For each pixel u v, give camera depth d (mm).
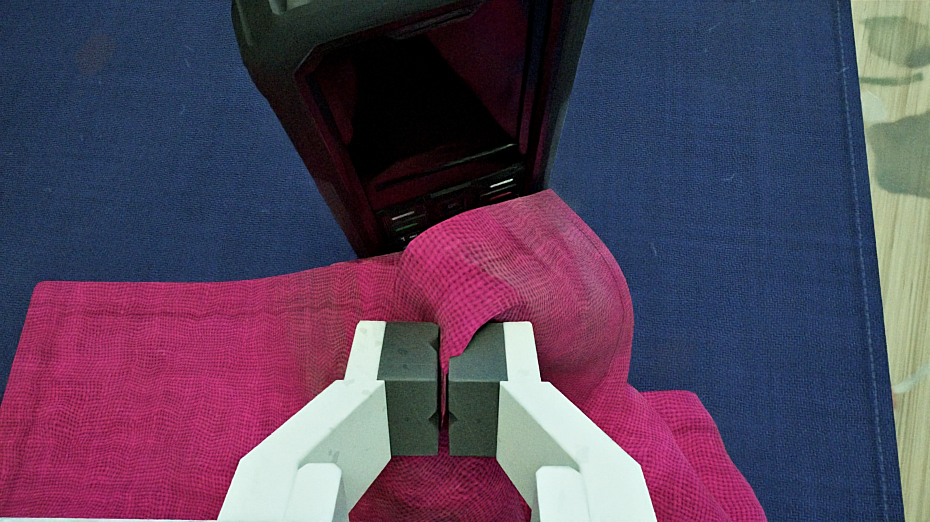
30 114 240
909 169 216
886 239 209
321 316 168
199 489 185
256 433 187
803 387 192
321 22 91
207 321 206
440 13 96
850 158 216
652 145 222
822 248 206
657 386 195
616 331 168
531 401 90
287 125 113
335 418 87
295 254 215
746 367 195
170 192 226
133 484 189
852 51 230
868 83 228
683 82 230
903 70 229
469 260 105
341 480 78
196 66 243
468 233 109
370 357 99
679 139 222
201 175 227
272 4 90
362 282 152
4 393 203
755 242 208
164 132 234
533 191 175
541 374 156
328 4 90
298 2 89
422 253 106
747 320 200
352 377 95
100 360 206
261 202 223
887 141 220
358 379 94
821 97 225
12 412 201
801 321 199
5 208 227
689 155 220
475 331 100
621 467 78
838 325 198
